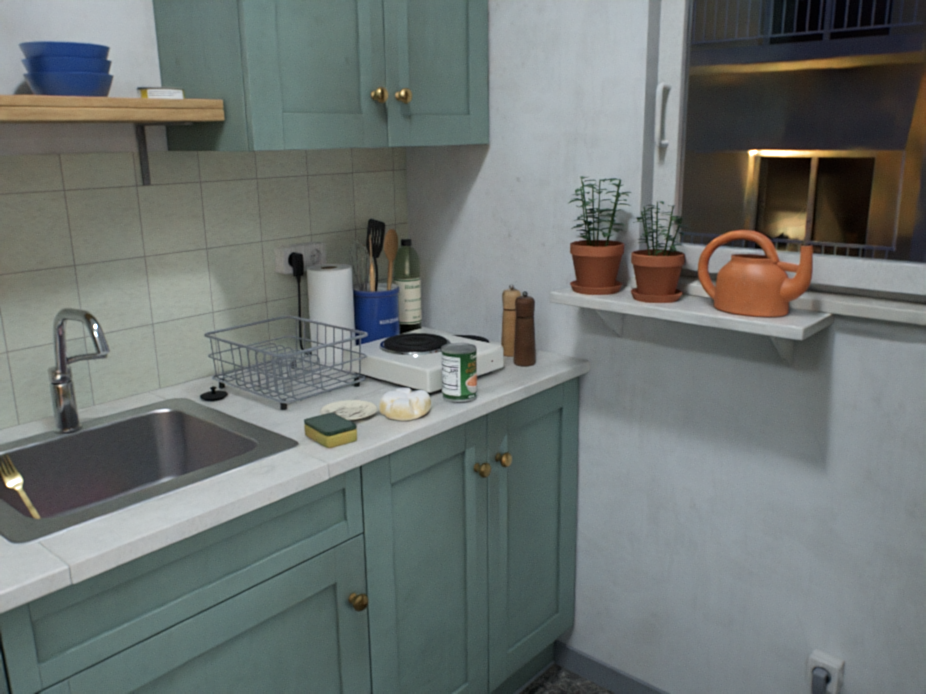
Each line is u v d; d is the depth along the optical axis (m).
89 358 1.524
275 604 1.377
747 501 1.787
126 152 1.672
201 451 1.633
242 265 1.925
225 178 1.854
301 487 1.353
